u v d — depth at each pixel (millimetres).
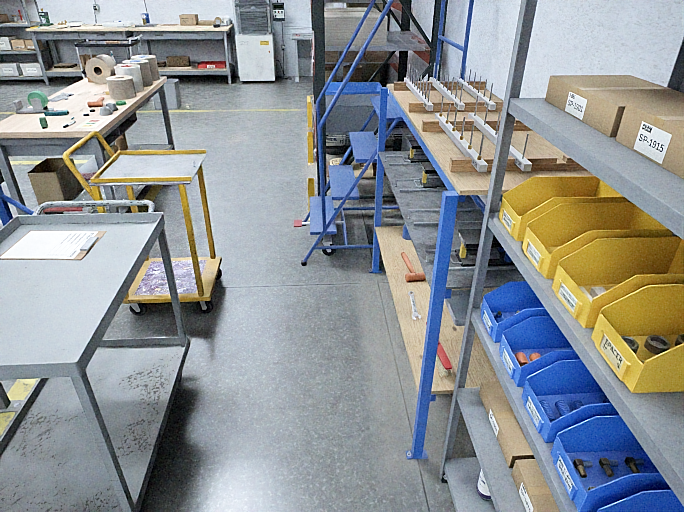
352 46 3746
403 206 2217
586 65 1774
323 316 2903
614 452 1095
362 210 4161
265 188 4561
